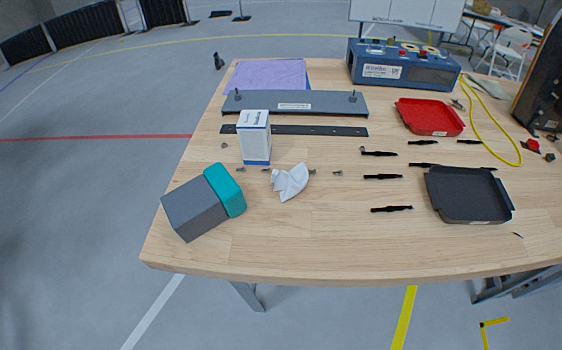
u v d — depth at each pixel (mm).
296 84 596
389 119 490
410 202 345
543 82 370
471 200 334
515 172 372
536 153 405
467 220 293
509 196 336
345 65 678
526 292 680
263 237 319
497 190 328
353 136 453
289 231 324
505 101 554
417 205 341
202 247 310
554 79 356
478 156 406
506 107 532
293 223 332
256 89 558
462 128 434
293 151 431
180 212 293
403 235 309
